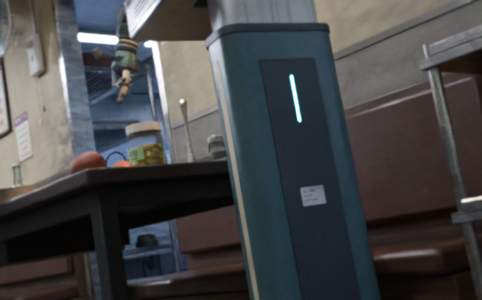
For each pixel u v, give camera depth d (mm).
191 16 1265
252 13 1158
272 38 1148
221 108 1153
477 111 1726
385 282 1592
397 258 1528
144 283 2373
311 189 1120
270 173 1095
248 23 1132
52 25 3809
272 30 1149
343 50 2168
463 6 1844
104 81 4268
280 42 1154
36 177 4070
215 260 2655
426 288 1506
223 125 1152
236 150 1114
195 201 2039
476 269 1286
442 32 1896
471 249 1292
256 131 1100
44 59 3910
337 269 1112
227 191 1508
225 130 1147
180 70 2879
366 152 2005
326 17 2228
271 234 1076
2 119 4381
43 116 3957
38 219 1509
